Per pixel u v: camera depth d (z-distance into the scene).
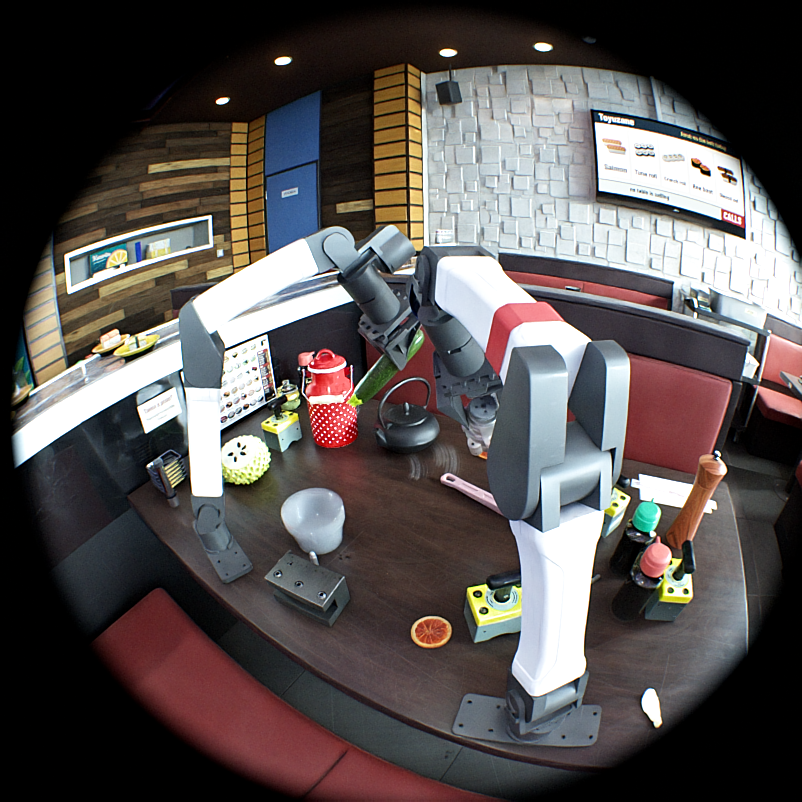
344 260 0.495
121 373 0.674
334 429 0.931
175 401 0.854
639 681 0.354
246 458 0.792
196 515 0.553
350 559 0.632
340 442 0.952
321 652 0.455
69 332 2.148
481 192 2.853
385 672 0.430
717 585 0.468
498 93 2.285
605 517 0.633
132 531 0.757
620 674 0.377
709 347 0.923
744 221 1.679
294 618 0.508
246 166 3.452
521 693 0.286
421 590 0.571
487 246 3.060
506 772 0.649
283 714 0.535
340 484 0.826
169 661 0.577
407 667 0.439
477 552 0.644
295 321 1.223
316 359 0.901
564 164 2.382
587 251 2.642
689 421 1.022
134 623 0.642
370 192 2.976
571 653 0.267
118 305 2.623
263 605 0.523
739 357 0.867
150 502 0.723
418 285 0.404
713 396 0.944
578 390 0.264
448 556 0.638
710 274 2.139
